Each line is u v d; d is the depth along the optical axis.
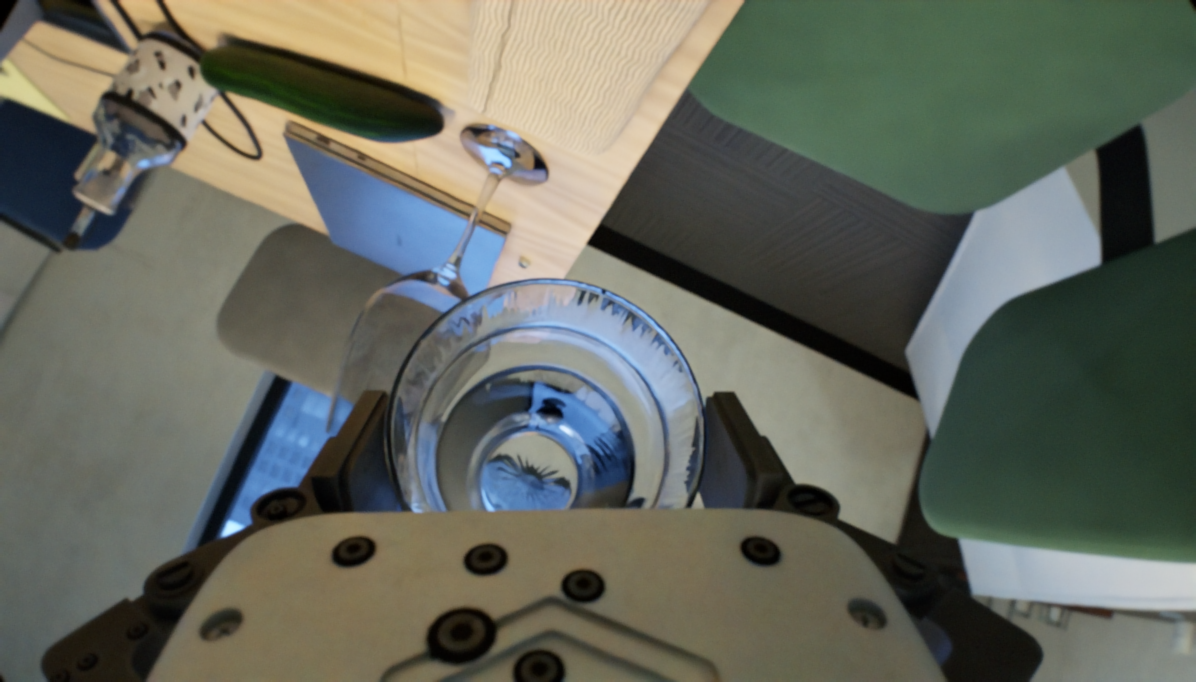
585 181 0.416
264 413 1.921
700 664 0.066
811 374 2.311
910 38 0.517
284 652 0.064
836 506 0.115
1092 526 0.422
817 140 0.709
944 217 1.419
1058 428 0.495
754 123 0.728
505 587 0.074
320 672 0.061
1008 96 0.529
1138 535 0.379
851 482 2.283
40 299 1.680
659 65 0.256
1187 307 0.413
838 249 1.753
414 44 0.333
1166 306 0.435
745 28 0.590
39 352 1.658
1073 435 0.475
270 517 0.106
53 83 0.610
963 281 1.266
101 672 0.078
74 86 0.597
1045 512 0.473
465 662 0.063
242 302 1.096
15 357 1.634
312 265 1.139
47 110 0.711
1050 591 1.065
